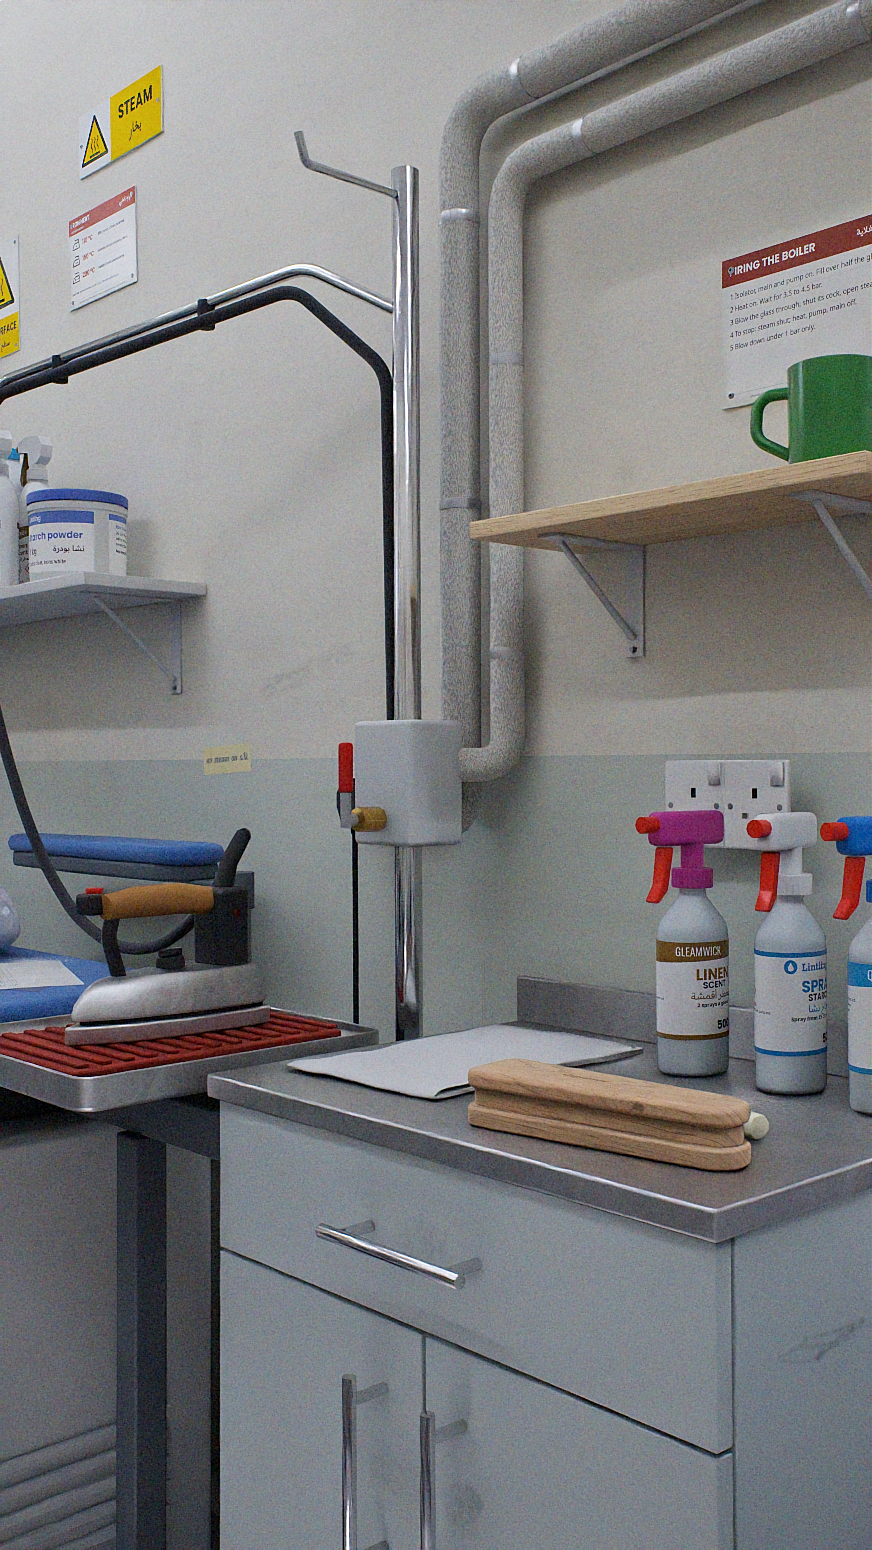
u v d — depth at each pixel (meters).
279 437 2.048
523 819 1.706
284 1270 1.322
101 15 2.388
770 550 1.454
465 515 1.711
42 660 2.555
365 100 1.906
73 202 2.461
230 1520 1.385
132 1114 1.577
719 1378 0.976
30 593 2.163
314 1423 1.291
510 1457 1.114
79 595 2.180
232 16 2.121
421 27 1.826
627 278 1.587
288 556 2.034
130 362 2.335
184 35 2.212
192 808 2.214
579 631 1.640
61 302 2.495
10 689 2.643
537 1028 1.624
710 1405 0.977
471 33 1.761
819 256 1.408
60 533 2.186
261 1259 1.347
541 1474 1.091
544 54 1.600
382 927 1.892
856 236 1.379
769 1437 1.010
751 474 1.266
